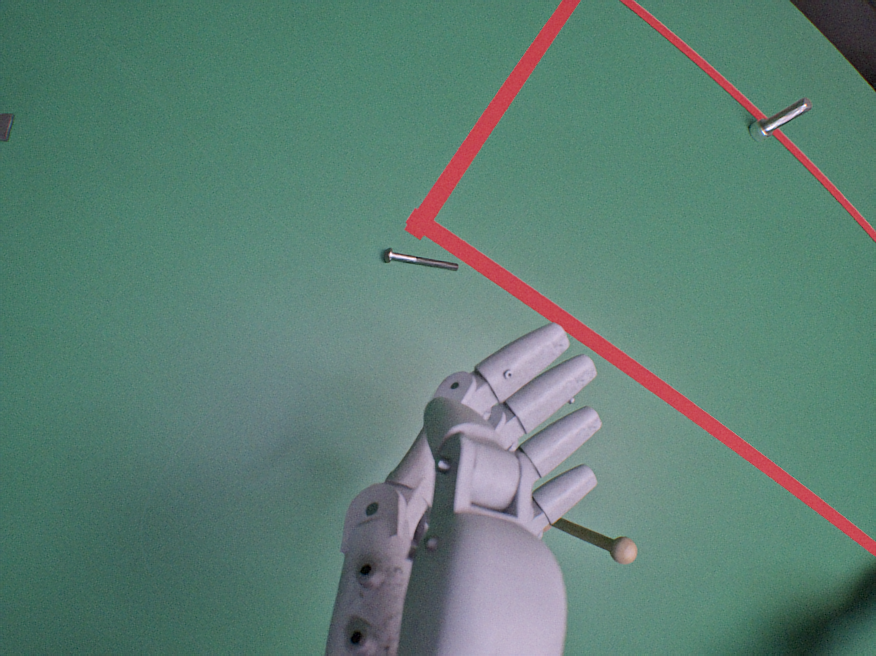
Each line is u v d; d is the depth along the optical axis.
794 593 0.374
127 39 0.291
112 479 0.258
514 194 0.349
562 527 0.266
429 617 0.066
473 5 0.365
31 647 0.231
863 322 0.441
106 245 0.273
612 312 0.358
